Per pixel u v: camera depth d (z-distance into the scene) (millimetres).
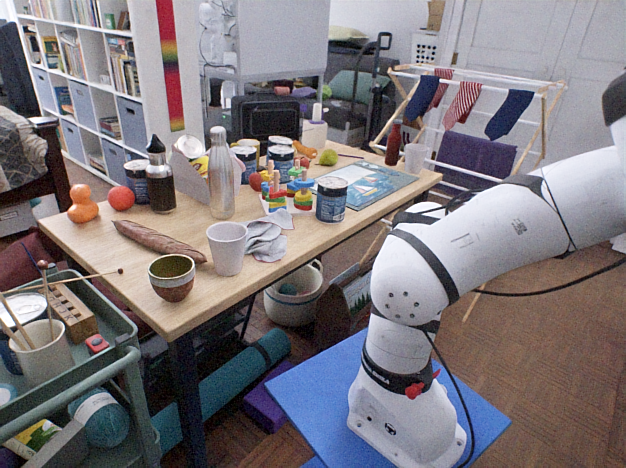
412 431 641
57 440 789
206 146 4014
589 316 2031
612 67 2448
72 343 752
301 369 821
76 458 843
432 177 1531
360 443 688
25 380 675
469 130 3139
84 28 2487
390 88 4179
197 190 1195
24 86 3722
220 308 823
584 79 2565
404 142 3854
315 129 1691
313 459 1280
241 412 1425
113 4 2342
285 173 1354
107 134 2820
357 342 898
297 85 4457
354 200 1280
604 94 388
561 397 1574
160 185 1077
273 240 1037
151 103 2350
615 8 2356
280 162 1331
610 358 1780
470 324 1918
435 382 692
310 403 751
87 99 2815
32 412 533
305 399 758
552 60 2630
